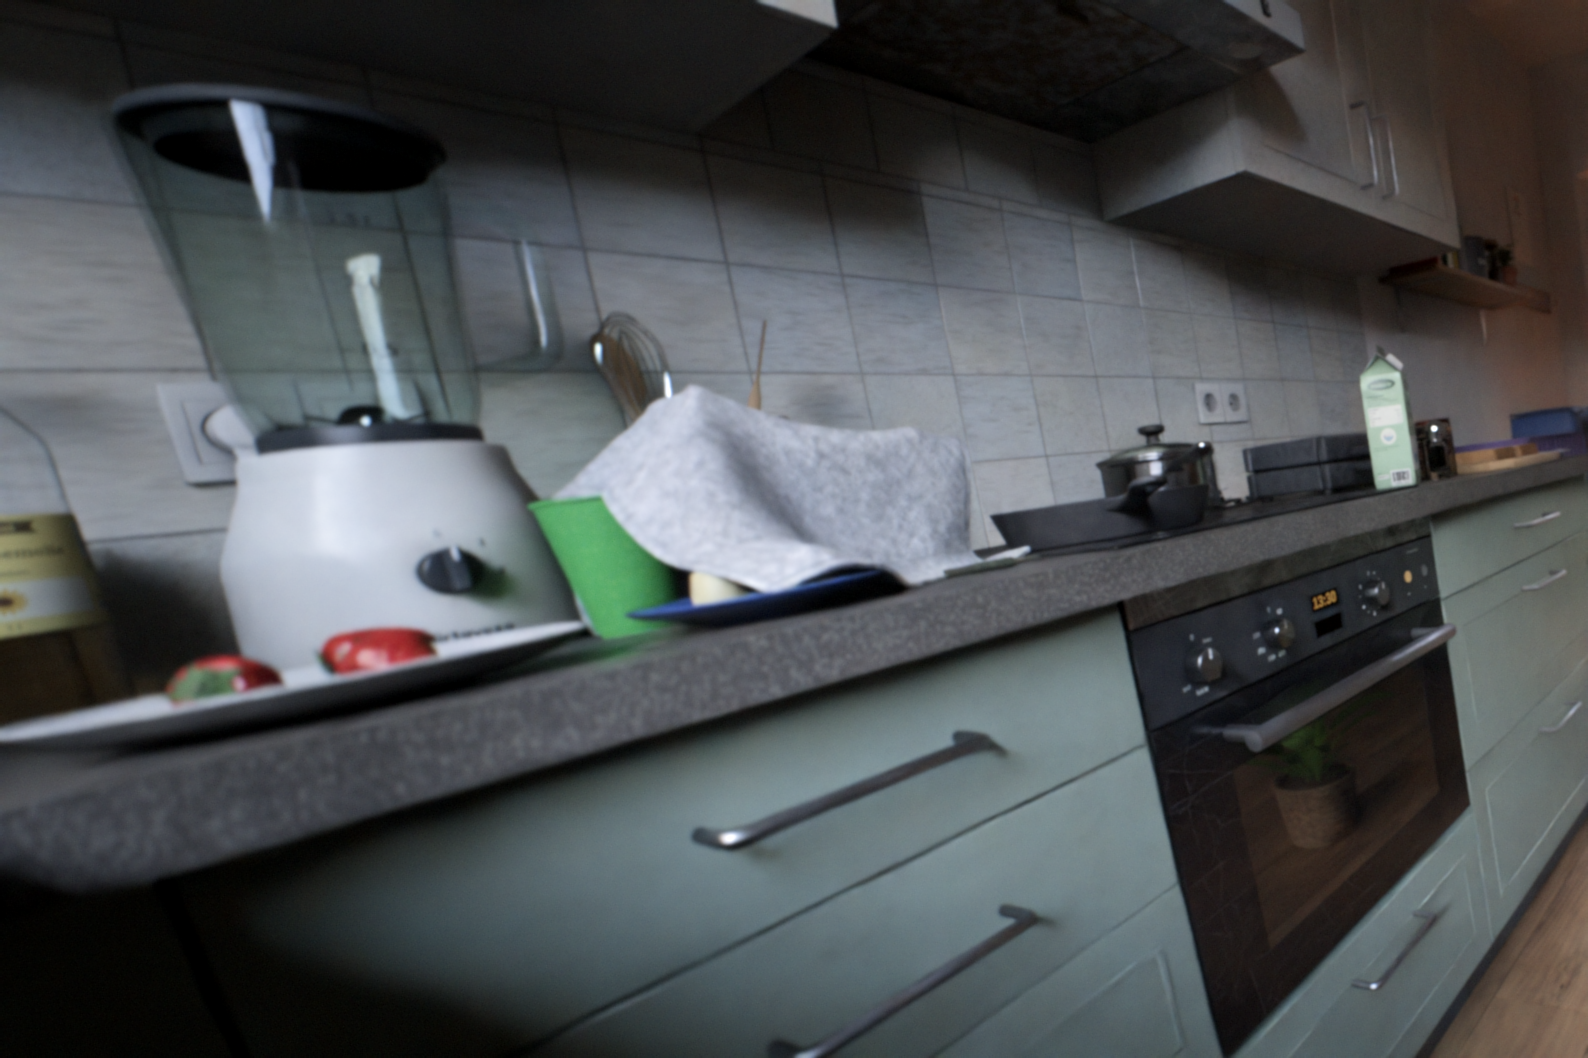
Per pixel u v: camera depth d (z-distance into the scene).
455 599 0.503
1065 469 1.314
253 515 0.454
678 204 0.848
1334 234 1.709
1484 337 2.896
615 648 0.475
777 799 0.471
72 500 0.502
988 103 1.175
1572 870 1.817
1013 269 1.237
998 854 0.600
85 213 0.508
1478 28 3.013
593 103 0.764
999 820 0.603
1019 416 1.240
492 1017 0.352
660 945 0.413
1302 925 0.925
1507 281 2.793
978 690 0.595
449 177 0.685
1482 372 2.877
